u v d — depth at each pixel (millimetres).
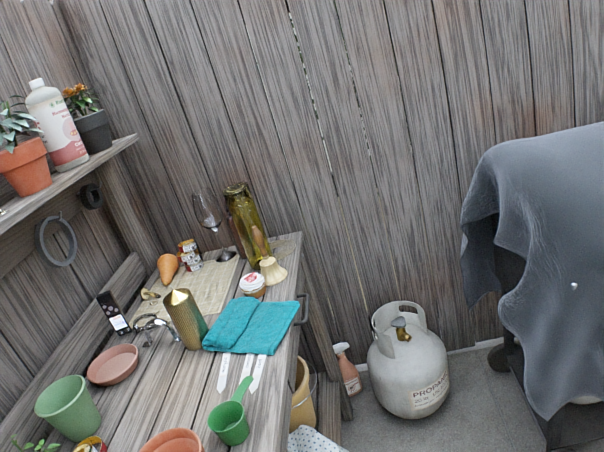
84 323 1026
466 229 1244
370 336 1802
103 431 778
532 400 1019
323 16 1254
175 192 1548
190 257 1281
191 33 1292
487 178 1171
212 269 1282
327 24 1264
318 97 1366
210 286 1190
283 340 897
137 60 1332
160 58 1328
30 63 1089
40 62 1133
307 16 1256
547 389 983
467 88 1328
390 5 1231
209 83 1361
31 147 802
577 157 911
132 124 1430
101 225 1288
